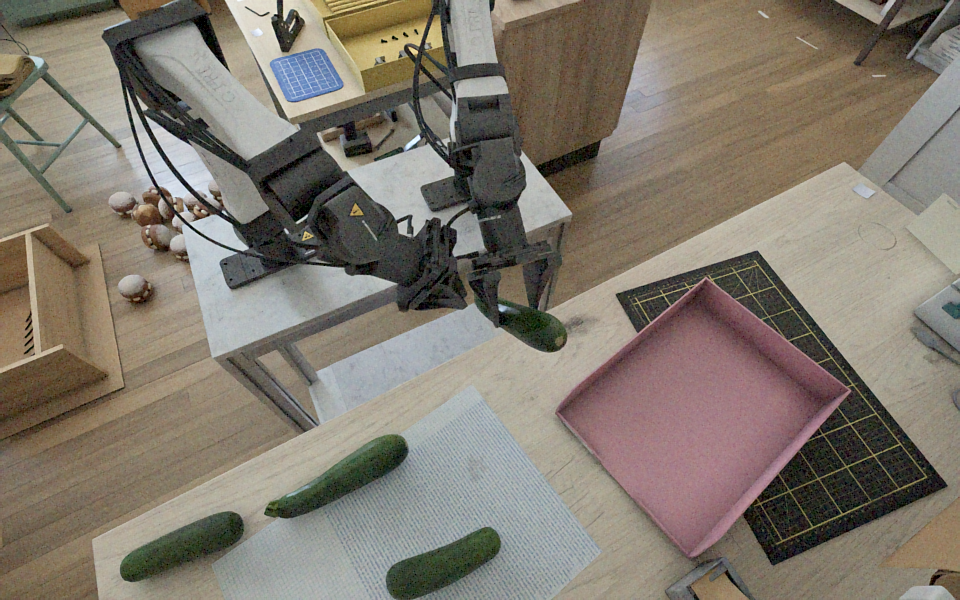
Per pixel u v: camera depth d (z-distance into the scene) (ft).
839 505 2.201
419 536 2.121
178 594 1.999
